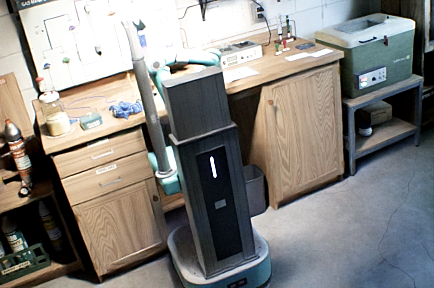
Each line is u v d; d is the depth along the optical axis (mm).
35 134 2497
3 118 2391
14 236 2417
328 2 3016
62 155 2087
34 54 2261
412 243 2343
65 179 2135
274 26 2910
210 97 1724
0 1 2199
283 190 2743
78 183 2170
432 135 3267
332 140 2766
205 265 2007
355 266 2275
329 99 2641
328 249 2419
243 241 2036
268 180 2749
